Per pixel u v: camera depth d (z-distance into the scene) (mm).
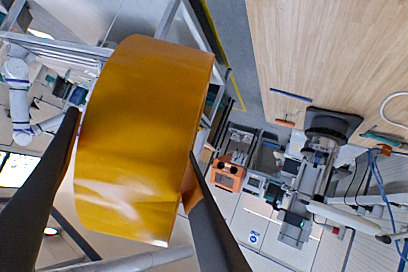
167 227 87
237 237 4875
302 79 655
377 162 1724
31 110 5972
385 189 1435
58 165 56
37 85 5923
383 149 867
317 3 403
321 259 2389
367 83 564
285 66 624
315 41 493
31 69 5084
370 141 902
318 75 608
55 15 2417
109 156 77
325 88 656
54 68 2499
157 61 87
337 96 673
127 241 5689
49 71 5569
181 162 77
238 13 1722
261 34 536
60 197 6744
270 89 778
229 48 2218
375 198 1435
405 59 450
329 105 744
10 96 1866
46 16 3113
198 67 89
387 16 378
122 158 77
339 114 748
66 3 2079
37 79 5463
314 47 512
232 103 3515
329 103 731
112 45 2511
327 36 467
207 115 3604
